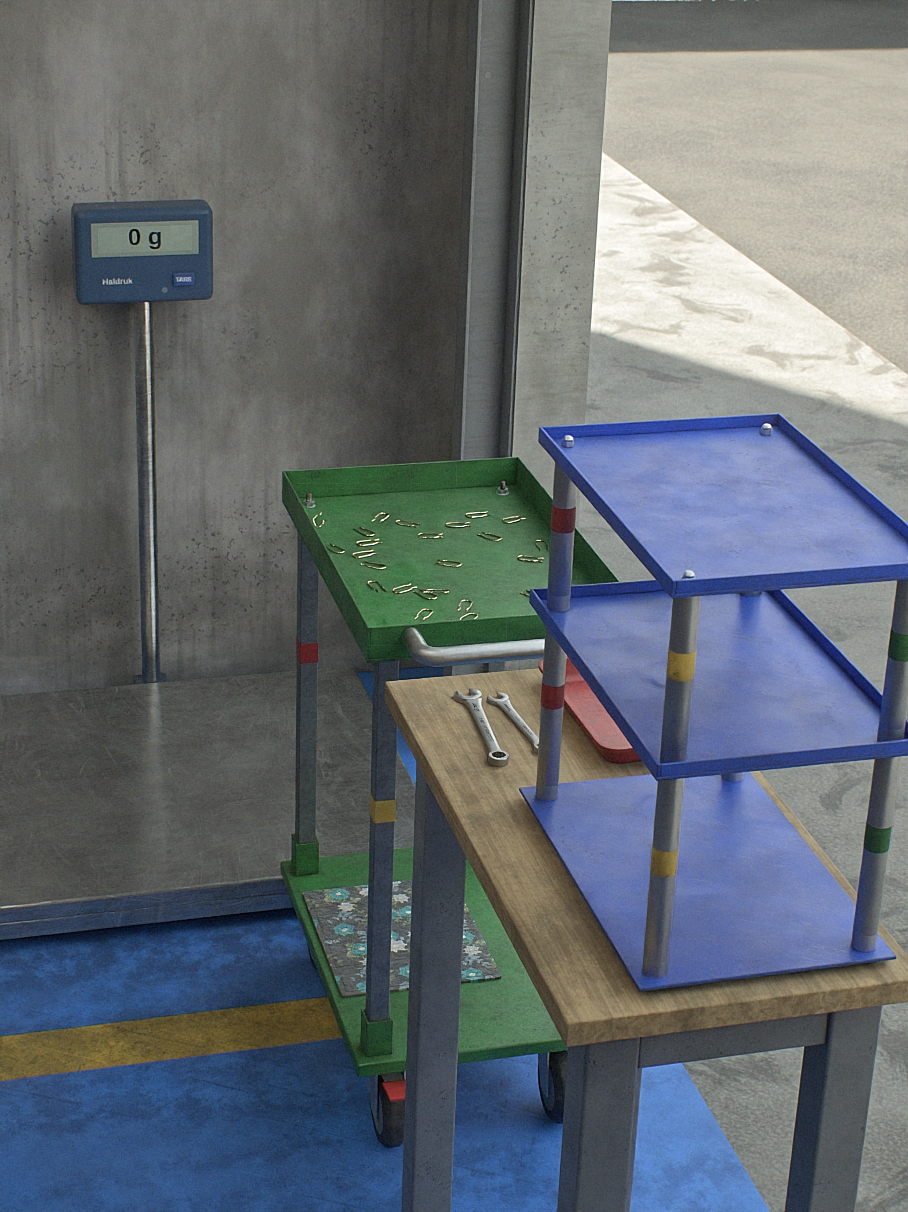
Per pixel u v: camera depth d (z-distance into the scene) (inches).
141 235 141.07
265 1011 123.75
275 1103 116.35
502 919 81.70
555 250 138.45
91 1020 122.39
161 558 154.82
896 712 74.72
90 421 149.50
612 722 94.65
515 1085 118.52
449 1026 102.04
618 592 85.87
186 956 128.41
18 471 149.59
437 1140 104.51
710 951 78.20
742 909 80.78
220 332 149.38
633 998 76.24
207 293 143.77
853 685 79.45
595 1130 78.50
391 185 148.39
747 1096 118.42
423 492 119.79
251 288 148.72
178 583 155.92
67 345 146.99
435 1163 105.03
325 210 147.90
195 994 125.01
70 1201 108.77
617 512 76.17
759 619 84.28
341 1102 116.64
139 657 157.41
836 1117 81.23
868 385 226.55
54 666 155.98
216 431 152.13
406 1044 111.59
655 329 241.05
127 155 143.01
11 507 150.48
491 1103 117.04
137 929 130.77
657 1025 75.82
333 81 144.57
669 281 258.06
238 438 152.75
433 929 99.65
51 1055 119.35
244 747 144.90
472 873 126.63
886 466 205.52
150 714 148.58
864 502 77.88
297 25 142.52
